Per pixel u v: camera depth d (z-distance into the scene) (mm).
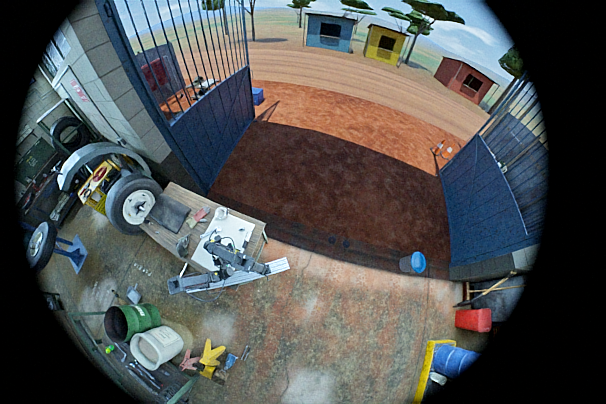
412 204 2207
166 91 4264
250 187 2408
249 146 2943
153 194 1535
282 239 1941
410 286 1459
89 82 625
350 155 2842
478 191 1413
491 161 1243
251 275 997
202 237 1167
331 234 1974
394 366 867
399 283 1509
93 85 635
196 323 1256
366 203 2246
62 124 1167
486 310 714
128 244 1715
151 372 685
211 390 765
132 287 1353
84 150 727
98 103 835
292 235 1973
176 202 1317
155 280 1489
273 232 1995
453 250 1553
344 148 2950
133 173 1470
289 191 2374
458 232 1592
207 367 899
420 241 1822
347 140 3097
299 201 2275
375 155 2865
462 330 879
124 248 1667
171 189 1440
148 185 1426
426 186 2422
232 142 2734
